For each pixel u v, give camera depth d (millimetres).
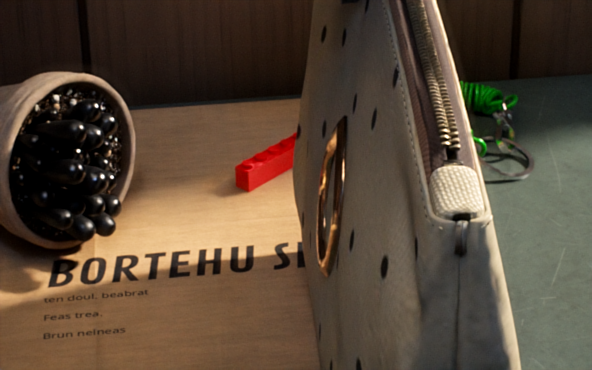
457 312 363
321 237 501
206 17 732
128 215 652
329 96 514
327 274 482
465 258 356
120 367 561
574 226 645
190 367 560
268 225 642
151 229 642
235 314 588
